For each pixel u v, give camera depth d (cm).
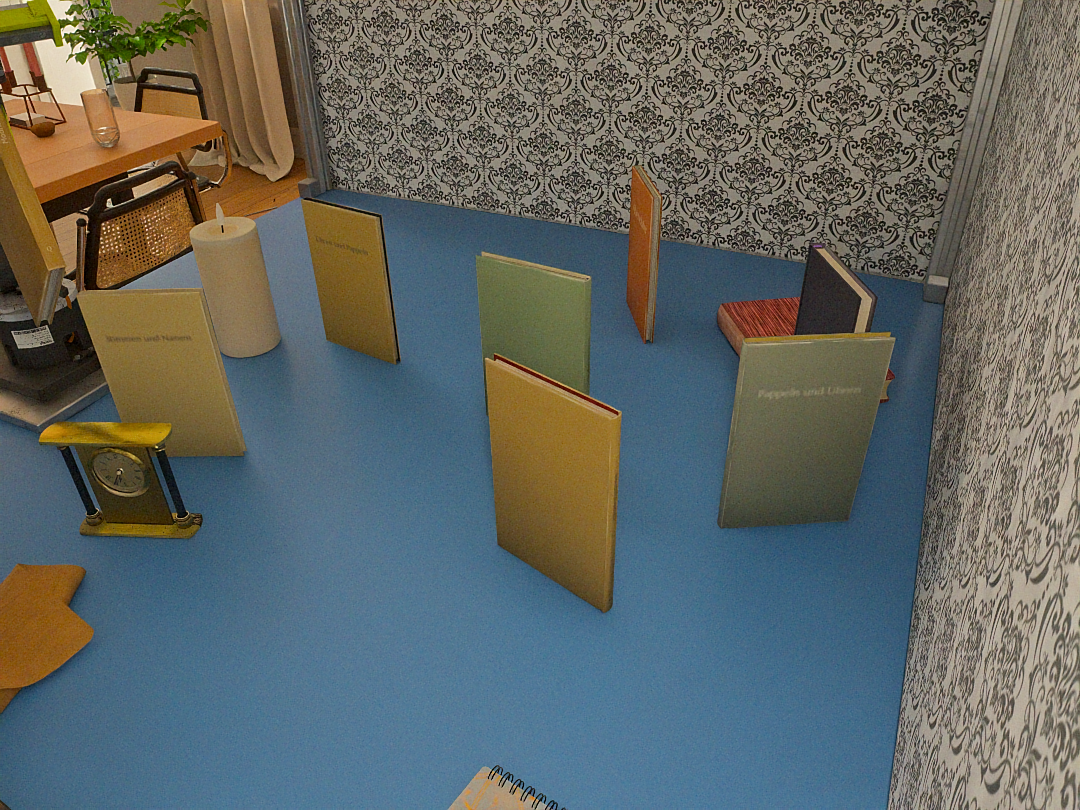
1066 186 40.6
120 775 51.4
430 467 78.1
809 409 63.7
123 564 67.5
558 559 63.6
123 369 74.2
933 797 36.8
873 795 49.8
